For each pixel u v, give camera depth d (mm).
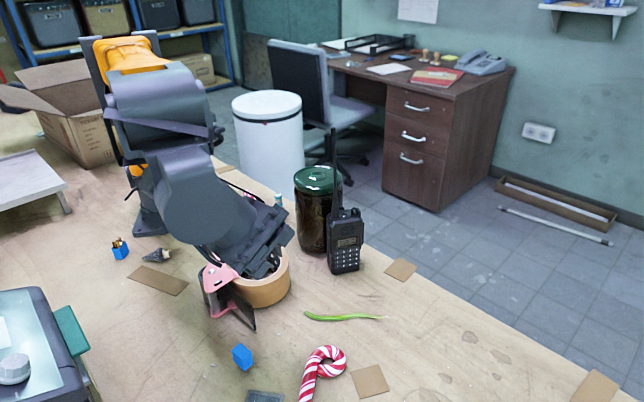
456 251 2081
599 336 1630
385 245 2127
